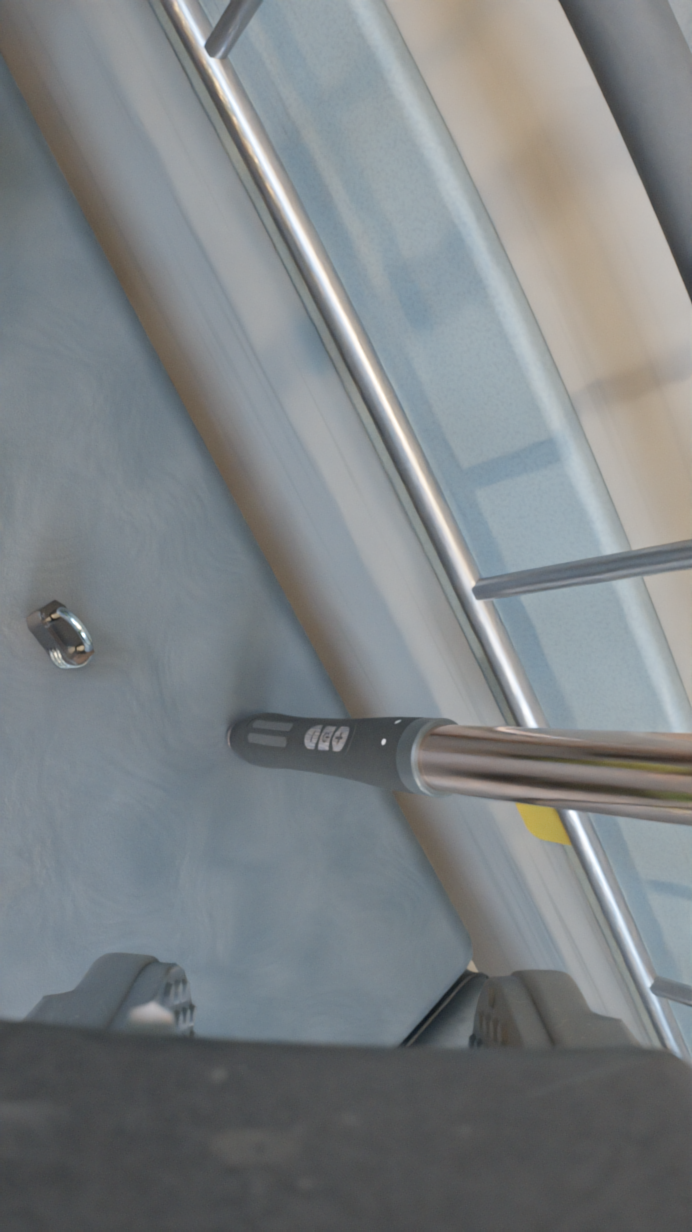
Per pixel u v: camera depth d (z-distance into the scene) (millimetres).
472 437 448
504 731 235
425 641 635
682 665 452
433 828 805
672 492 396
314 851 429
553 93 323
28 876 337
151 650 381
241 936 398
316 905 427
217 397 667
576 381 403
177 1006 90
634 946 475
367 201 407
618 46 205
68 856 348
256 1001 400
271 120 422
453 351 423
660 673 443
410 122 361
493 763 229
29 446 350
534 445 418
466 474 468
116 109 550
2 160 346
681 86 205
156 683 381
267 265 528
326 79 379
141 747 374
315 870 428
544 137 339
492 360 407
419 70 360
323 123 397
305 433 603
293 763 338
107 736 364
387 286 431
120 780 366
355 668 744
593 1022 75
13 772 337
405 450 387
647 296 348
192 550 398
